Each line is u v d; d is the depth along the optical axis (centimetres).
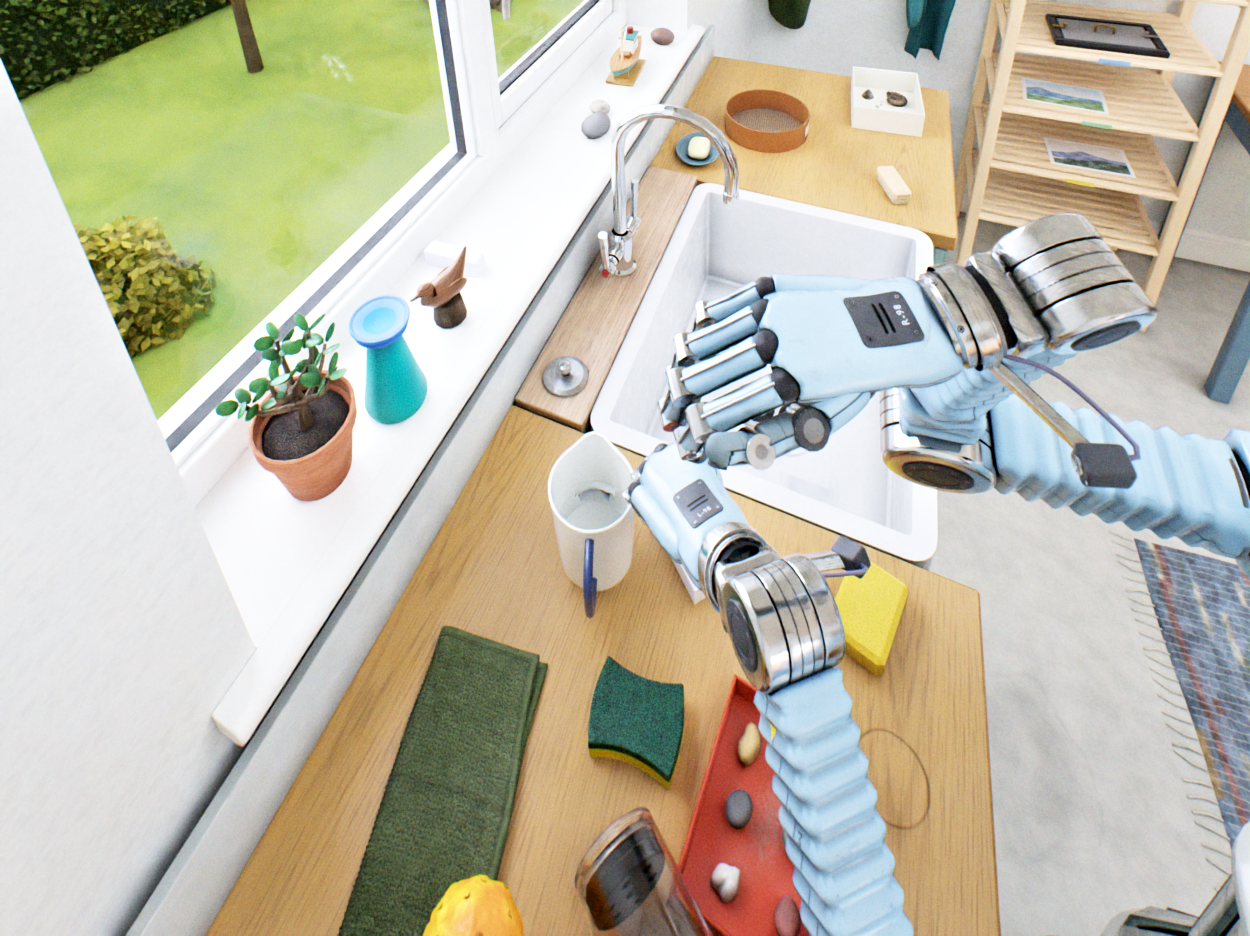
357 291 97.0
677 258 126.6
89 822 50.6
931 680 70.8
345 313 95.0
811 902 45.1
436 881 59.6
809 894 45.5
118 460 49.2
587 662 73.5
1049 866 115.8
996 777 125.6
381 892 59.1
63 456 45.6
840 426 41.3
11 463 42.8
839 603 74.7
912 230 130.2
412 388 83.9
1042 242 44.0
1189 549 156.9
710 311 47.6
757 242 143.4
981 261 45.4
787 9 250.9
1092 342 42.2
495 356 101.7
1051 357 47.1
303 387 80.2
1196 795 122.3
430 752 67.0
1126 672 138.0
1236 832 117.9
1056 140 218.7
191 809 59.2
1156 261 200.5
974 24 236.1
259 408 76.1
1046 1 221.8
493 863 60.2
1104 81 213.3
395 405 82.8
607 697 68.8
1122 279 41.8
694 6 184.5
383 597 76.5
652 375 118.6
